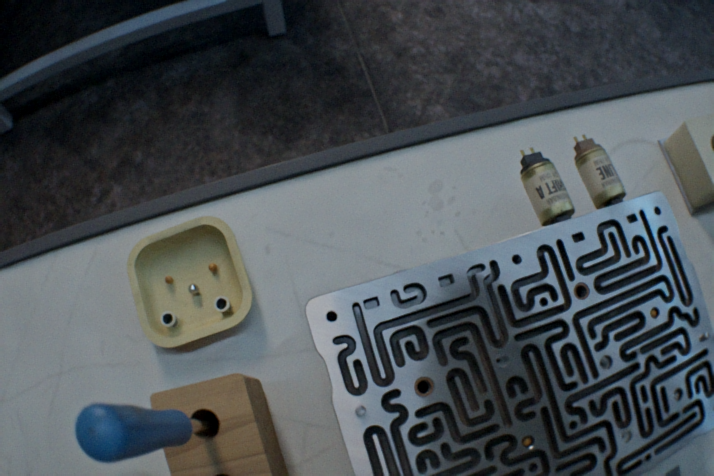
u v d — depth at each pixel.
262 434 0.293
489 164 0.406
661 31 1.624
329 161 0.399
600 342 0.306
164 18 1.301
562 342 0.299
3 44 1.573
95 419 0.150
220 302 0.363
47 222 1.349
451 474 0.280
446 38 1.556
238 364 0.356
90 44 1.278
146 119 1.453
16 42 1.571
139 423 0.167
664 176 0.408
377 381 0.297
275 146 1.428
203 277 0.372
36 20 1.601
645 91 0.432
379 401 0.287
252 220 0.389
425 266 0.312
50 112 1.464
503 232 0.389
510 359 0.295
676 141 0.394
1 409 0.334
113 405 0.161
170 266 0.374
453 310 0.304
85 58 1.309
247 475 0.276
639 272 0.320
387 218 0.391
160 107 1.465
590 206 0.397
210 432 0.317
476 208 0.395
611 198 0.336
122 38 1.301
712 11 1.710
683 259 0.316
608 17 1.623
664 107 0.431
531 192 0.343
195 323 0.361
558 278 0.319
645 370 0.299
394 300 0.313
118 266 0.376
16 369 0.346
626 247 0.321
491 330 0.304
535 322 0.310
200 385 0.291
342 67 1.513
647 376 0.293
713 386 0.290
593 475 0.272
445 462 0.277
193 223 0.366
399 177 0.401
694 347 0.297
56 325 0.359
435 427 0.291
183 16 1.317
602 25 1.608
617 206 0.327
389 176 0.402
